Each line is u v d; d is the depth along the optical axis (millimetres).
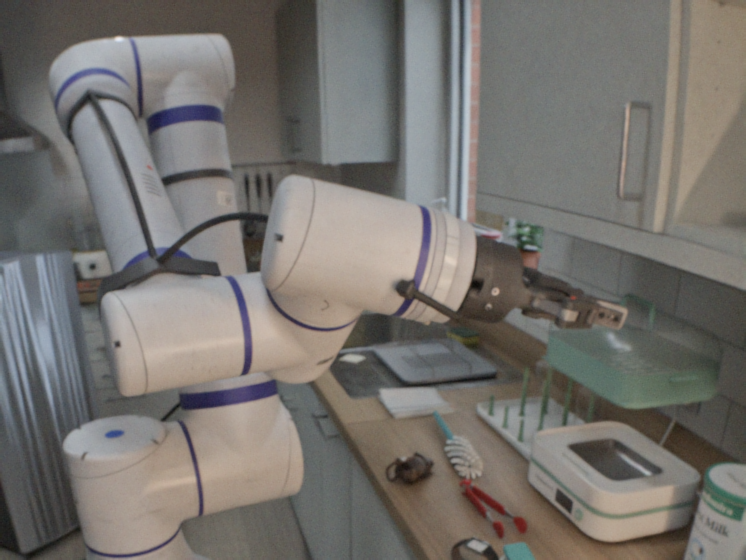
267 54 3201
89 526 1032
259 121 3355
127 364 600
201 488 1034
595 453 1265
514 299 584
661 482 1112
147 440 1000
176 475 1016
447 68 2451
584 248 1550
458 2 2291
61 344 2612
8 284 2343
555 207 1107
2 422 2486
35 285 2438
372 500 1498
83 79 832
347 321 625
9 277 2338
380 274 551
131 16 2998
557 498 1205
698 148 809
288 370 703
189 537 2886
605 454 1260
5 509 2665
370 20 2388
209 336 617
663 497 1088
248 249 3648
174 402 3378
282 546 2796
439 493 1294
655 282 1322
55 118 3162
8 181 3252
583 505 1128
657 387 990
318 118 2583
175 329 605
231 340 626
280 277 554
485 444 1472
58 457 2733
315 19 2386
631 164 891
